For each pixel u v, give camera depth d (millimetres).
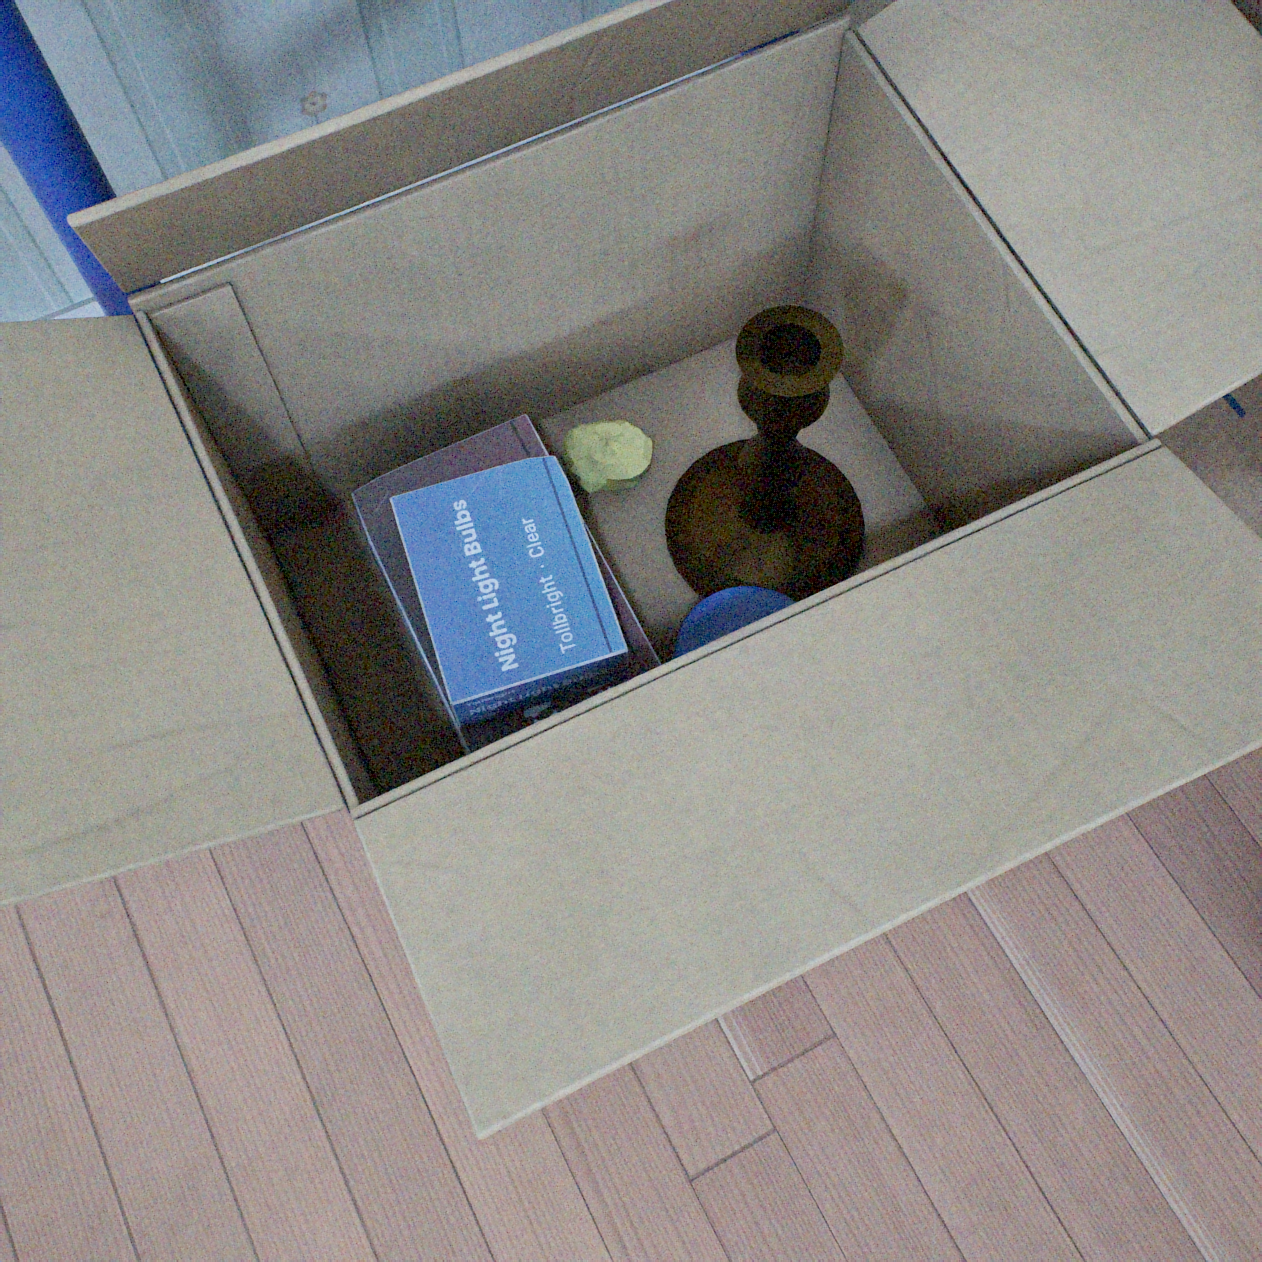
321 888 925
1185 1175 849
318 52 814
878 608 487
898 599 488
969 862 430
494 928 436
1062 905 911
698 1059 878
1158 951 899
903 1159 854
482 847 452
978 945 902
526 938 433
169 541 498
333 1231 846
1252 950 899
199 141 825
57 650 461
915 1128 861
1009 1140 857
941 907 912
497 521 627
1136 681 459
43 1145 869
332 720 532
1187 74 548
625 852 445
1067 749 448
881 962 899
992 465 633
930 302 623
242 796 457
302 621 664
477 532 625
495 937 434
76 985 905
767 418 593
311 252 564
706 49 555
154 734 458
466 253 605
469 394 693
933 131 573
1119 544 490
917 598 487
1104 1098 866
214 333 574
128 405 523
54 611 468
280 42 797
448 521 628
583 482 709
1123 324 531
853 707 465
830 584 694
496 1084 409
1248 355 515
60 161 507
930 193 584
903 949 902
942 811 440
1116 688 458
